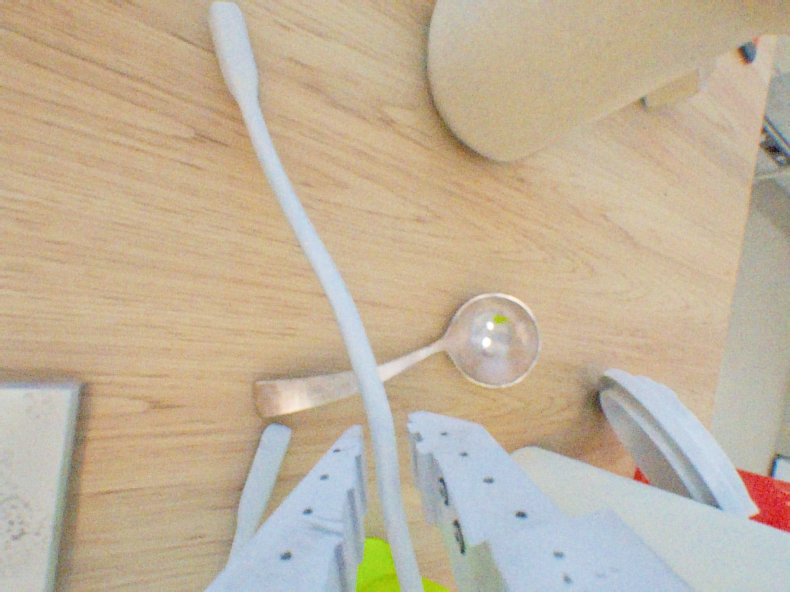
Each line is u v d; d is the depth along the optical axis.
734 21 0.094
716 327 0.331
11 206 0.099
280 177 0.110
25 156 0.099
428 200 0.165
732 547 0.126
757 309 2.496
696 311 0.308
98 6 0.104
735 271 0.341
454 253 0.175
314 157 0.138
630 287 0.254
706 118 0.288
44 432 0.099
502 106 0.136
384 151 0.152
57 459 0.101
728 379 2.348
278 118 0.130
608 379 0.233
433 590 0.131
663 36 0.101
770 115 1.044
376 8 0.145
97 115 0.106
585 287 0.228
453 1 0.136
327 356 0.147
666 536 0.137
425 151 0.162
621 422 0.242
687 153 0.278
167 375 0.120
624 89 0.119
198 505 0.128
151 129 0.112
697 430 0.174
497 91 0.133
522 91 0.129
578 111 0.130
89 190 0.106
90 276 0.108
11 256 0.099
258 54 0.125
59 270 0.104
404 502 0.173
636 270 0.256
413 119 0.157
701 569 0.124
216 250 0.124
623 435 0.242
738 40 0.100
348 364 0.152
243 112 0.115
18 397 0.096
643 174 0.250
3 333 0.100
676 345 0.295
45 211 0.102
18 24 0.096
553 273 0.212
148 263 0.115
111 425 0.114
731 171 0.319
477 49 0.130
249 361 0.132
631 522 0.147
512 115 0.138
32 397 0.097
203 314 0.124
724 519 0.139
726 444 2.424
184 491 0.125
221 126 0.122
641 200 0.252
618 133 0.232
